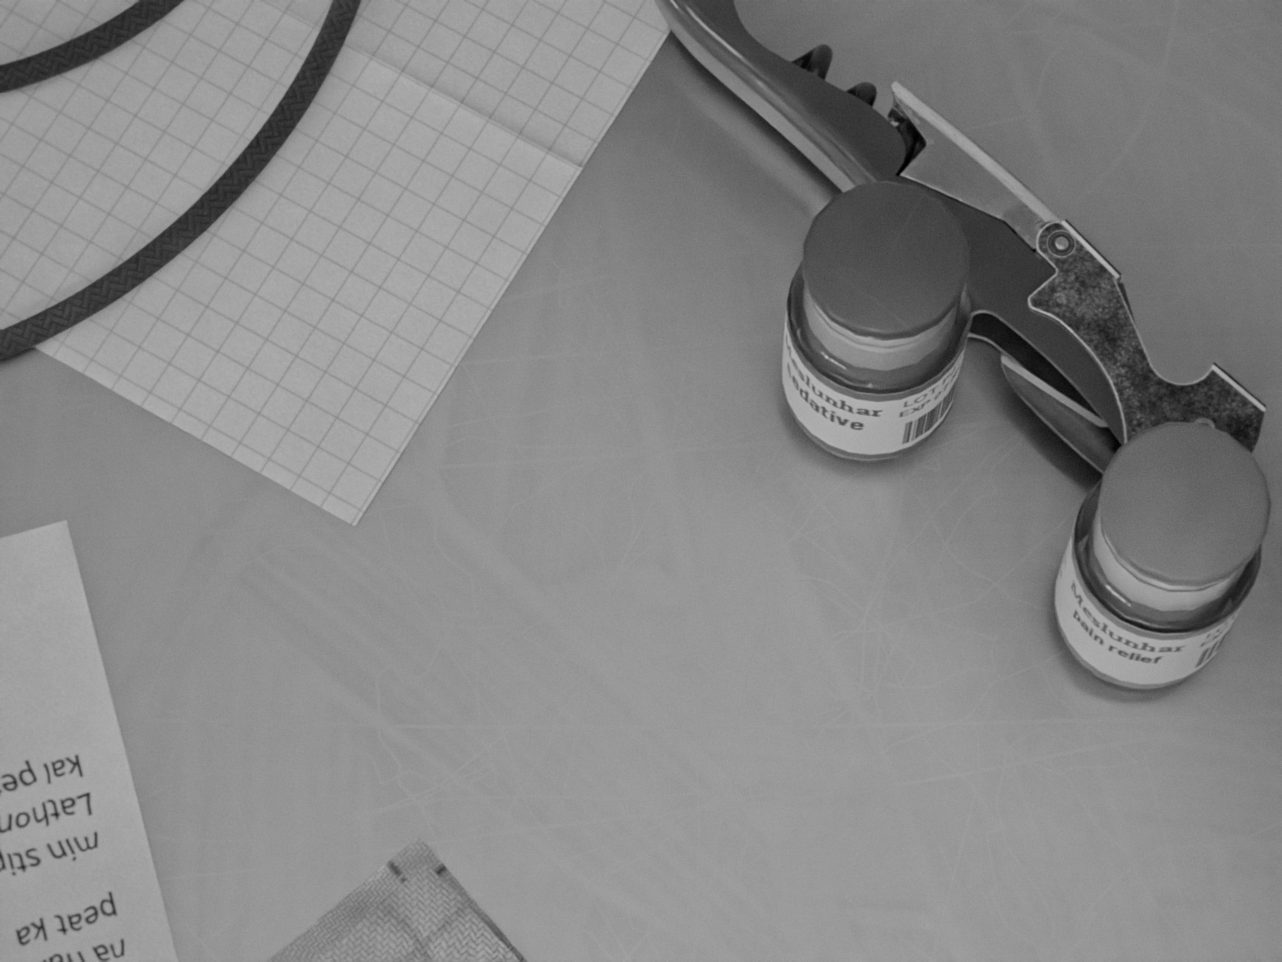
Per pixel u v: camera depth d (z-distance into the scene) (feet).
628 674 1.701
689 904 1.668
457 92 1.790
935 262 1.584
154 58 1.798
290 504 1.728
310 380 1.746
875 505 1.724
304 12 1.804
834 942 1.661
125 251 1.767
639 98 1.789
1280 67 1.789
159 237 1.755
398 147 1.781
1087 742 1.688
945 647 1.703
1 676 1.703
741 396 1.741
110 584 1.717
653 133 1.783
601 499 1.727
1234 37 1.794
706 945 1.662
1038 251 1.711
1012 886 1.668
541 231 1.767
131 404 1.744
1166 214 1.766
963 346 1.643
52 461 1.736
